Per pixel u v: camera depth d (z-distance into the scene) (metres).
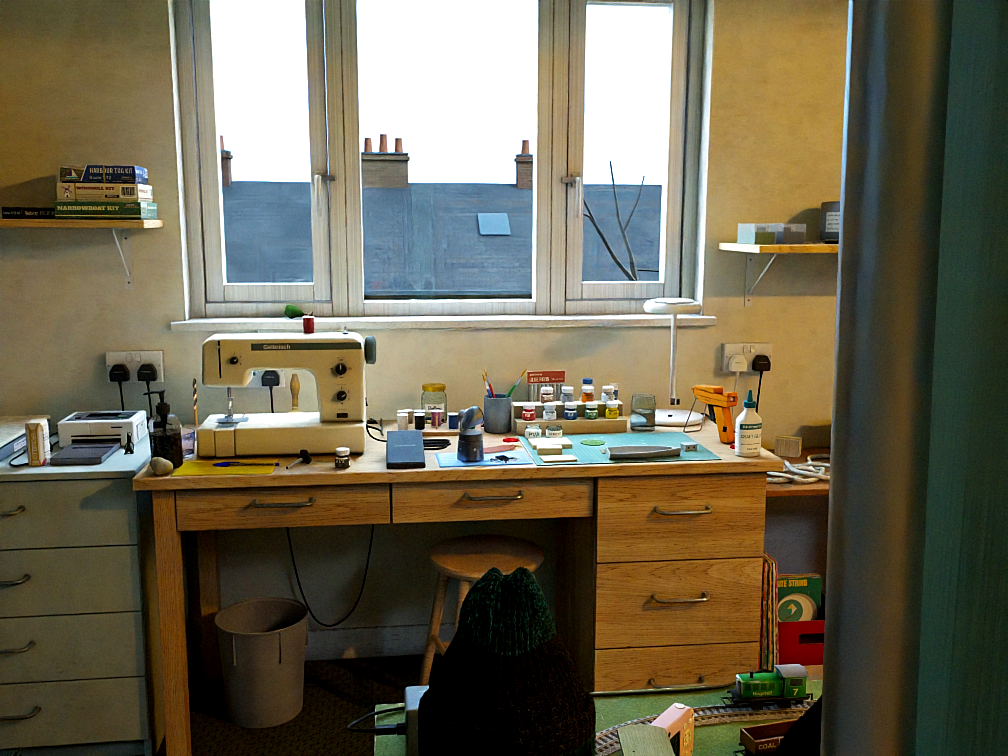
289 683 2.520
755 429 2.323
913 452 0.214
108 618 2.257
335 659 2.895
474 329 2.793
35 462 2.224
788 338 2.914
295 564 2.844
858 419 0.215
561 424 2.572
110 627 2.261
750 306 2.878
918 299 0.210
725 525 2.337
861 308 0.213
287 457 2.313
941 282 0.260
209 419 2.384
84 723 2.292
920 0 0.202
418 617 2.918
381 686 2.729
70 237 2.618
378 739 1.102
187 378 2.717
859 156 0.211
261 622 2.672
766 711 1.158
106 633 2.263
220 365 2.294
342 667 2.844
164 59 2.573
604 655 2.354
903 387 0.211
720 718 1.143
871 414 0.213
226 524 2.208
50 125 2.566
